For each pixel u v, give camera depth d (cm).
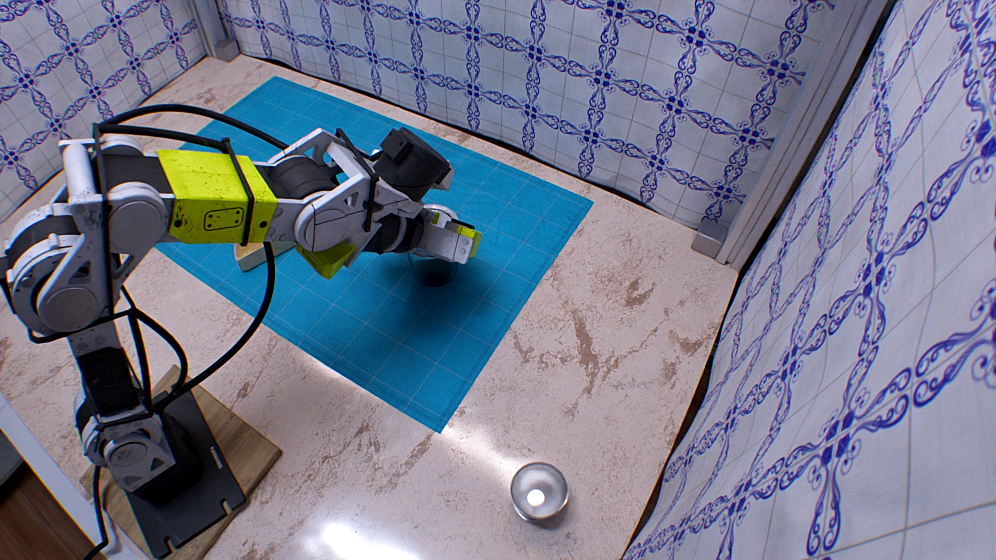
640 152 73.7
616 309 69.1
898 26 34.3
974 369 12.1
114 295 32.2
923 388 14.4
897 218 23.3
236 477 53.7
